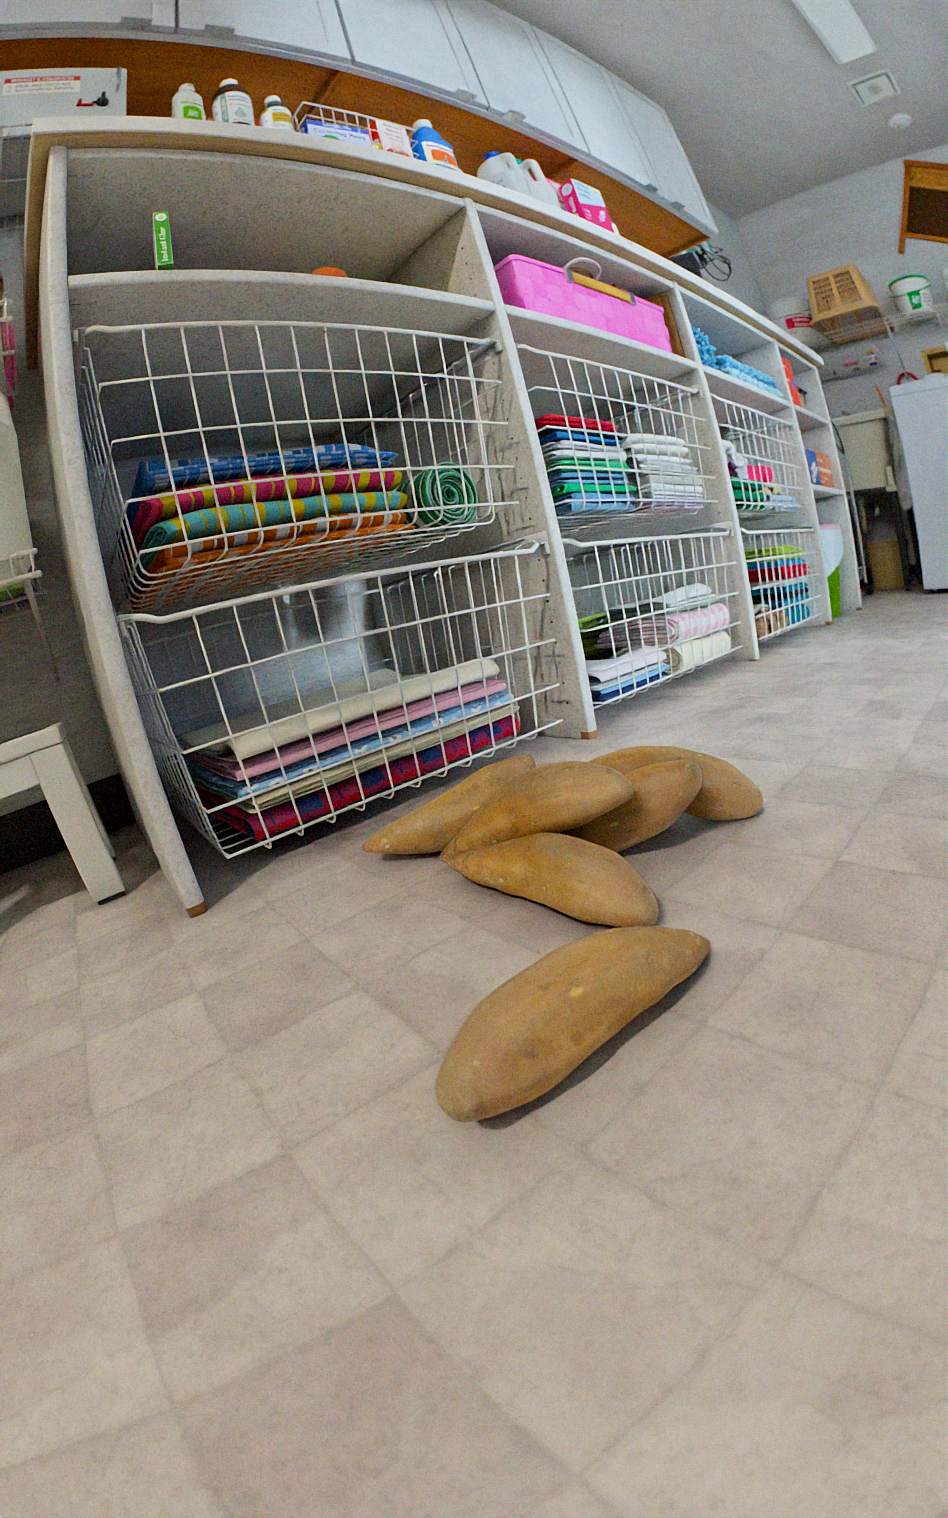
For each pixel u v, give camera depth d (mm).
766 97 1285
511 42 935
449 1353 136
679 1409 99
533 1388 118
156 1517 64
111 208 453
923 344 1973
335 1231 196
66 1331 134
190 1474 84
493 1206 200
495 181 1059
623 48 1108
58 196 345
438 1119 256
